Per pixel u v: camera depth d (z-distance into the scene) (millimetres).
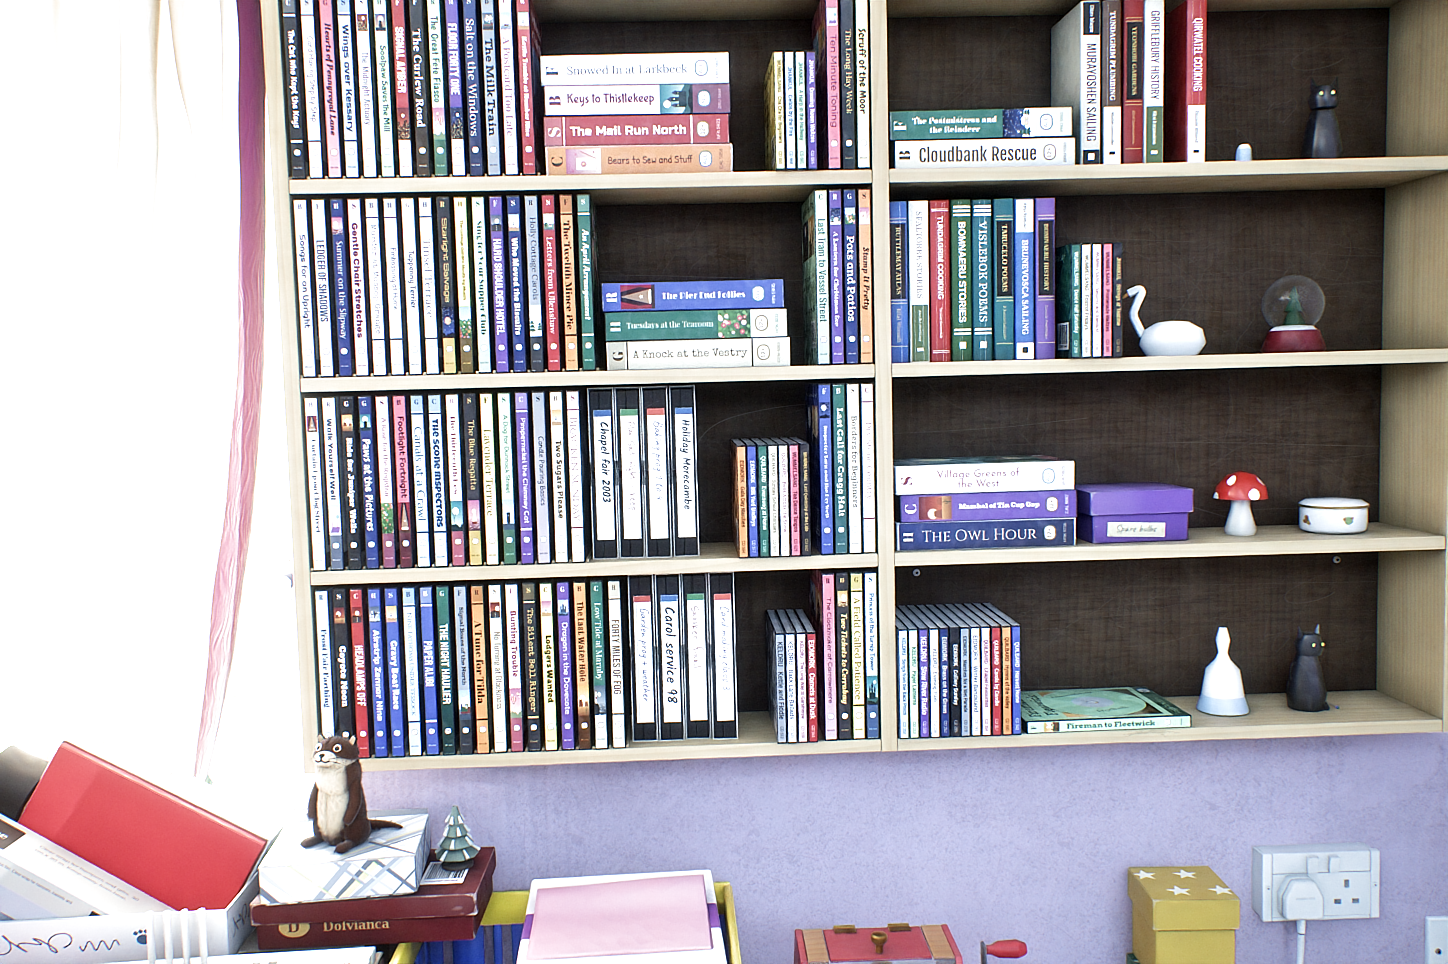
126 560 1410
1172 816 1620
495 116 1374
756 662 1574
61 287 1424
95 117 1439
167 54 1414
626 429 1432
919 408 1558
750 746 1442
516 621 1419
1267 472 1583
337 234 1376
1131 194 1548
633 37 1507
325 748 1319
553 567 1415
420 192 1381
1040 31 1527
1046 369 1421
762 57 1516
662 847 1594
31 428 1392
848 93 1387
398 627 1413
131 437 1388
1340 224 1562
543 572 1415
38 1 1353
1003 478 1439
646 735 1461
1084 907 1624
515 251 1386
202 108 1379
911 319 1434
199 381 1470
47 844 1337
